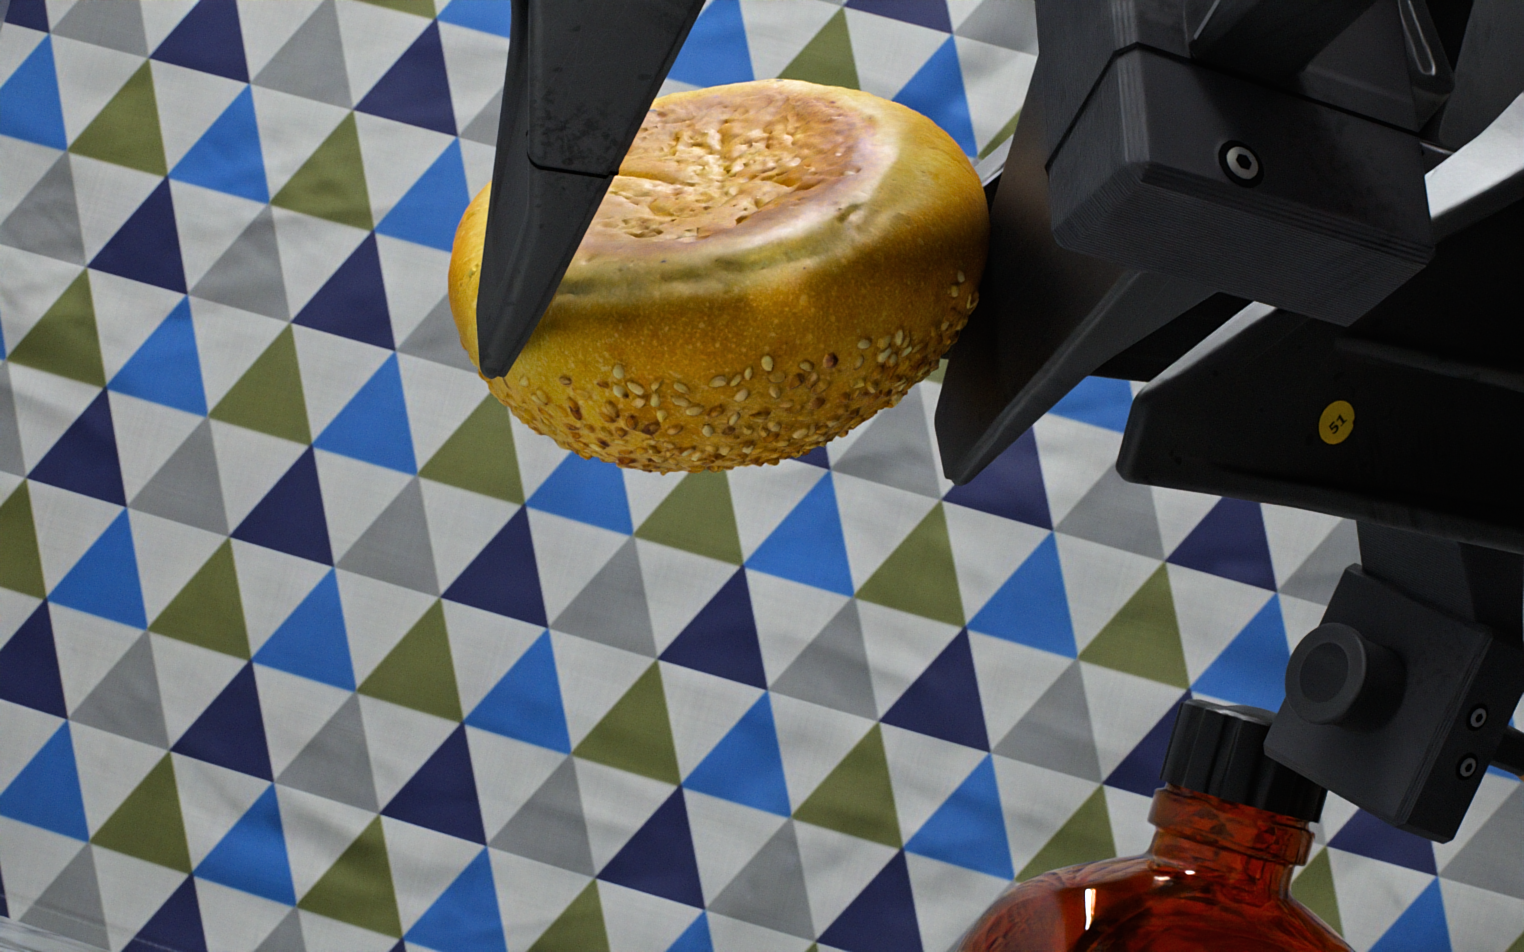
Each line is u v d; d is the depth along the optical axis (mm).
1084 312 388
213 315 1226
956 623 1188
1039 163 407
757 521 1198
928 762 1186
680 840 1194
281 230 1225
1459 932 1160
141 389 1227
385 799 1207
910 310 387
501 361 381
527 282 370
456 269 405
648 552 1202
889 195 393
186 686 1218
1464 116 473
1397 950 1163
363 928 1205
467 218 416
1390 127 299
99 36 1238
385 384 1217
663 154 418
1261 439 421
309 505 1217
